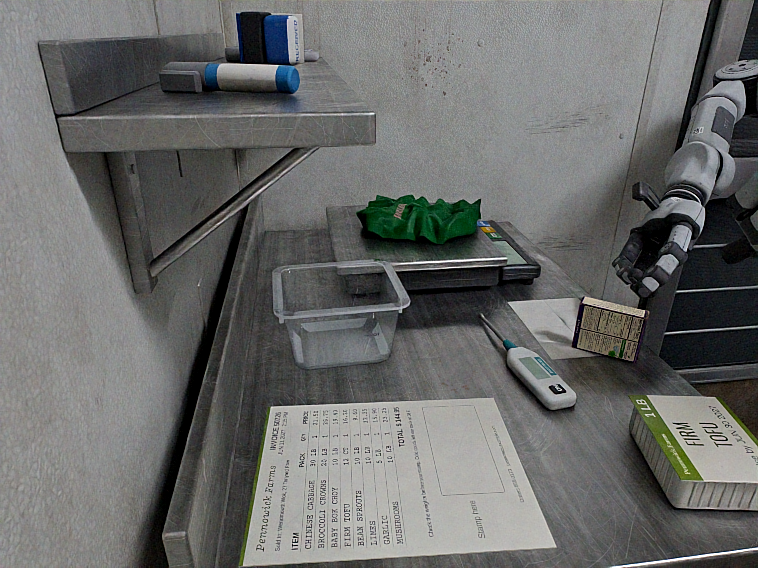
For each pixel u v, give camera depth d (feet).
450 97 3.873
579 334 2.514
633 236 2.836
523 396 2.224
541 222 4.401
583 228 4.479
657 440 1.770
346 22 3.571
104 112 1.075
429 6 3.601
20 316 0.871
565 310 2.905
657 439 1.774
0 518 0.786
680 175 2.873
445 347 2.565
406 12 3.597
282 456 1.899
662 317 4.845
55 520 0.947
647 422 1.851
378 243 3.132
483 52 3.774
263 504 1.707
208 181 2.653
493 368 2.408
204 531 1.408
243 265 2.621
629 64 3.954
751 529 1.636
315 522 1.646
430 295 3.067
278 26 2.168
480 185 4.191
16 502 0.830
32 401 0.893
